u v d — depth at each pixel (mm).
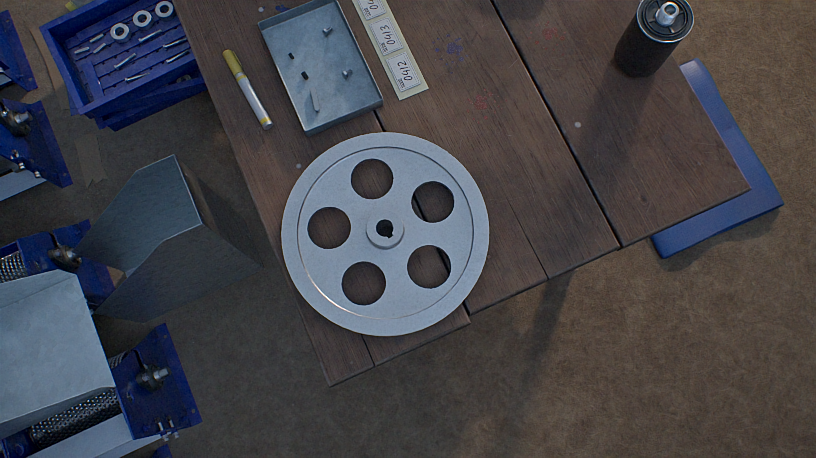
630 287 1789
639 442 1699
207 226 1313
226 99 1008
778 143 1878
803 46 1945
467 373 1742
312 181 945
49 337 1410
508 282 941
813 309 1771
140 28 1767
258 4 1044
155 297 1599
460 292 907
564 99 1003
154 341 1717
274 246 956
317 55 1022
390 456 1697
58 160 1883
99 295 1754
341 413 1722
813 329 1759
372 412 1722
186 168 1367
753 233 1820
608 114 997
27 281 1353
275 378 1744
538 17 1035
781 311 1771
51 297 1430
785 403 1717
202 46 1029
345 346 923
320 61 1020
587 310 1776
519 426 1711
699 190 969
